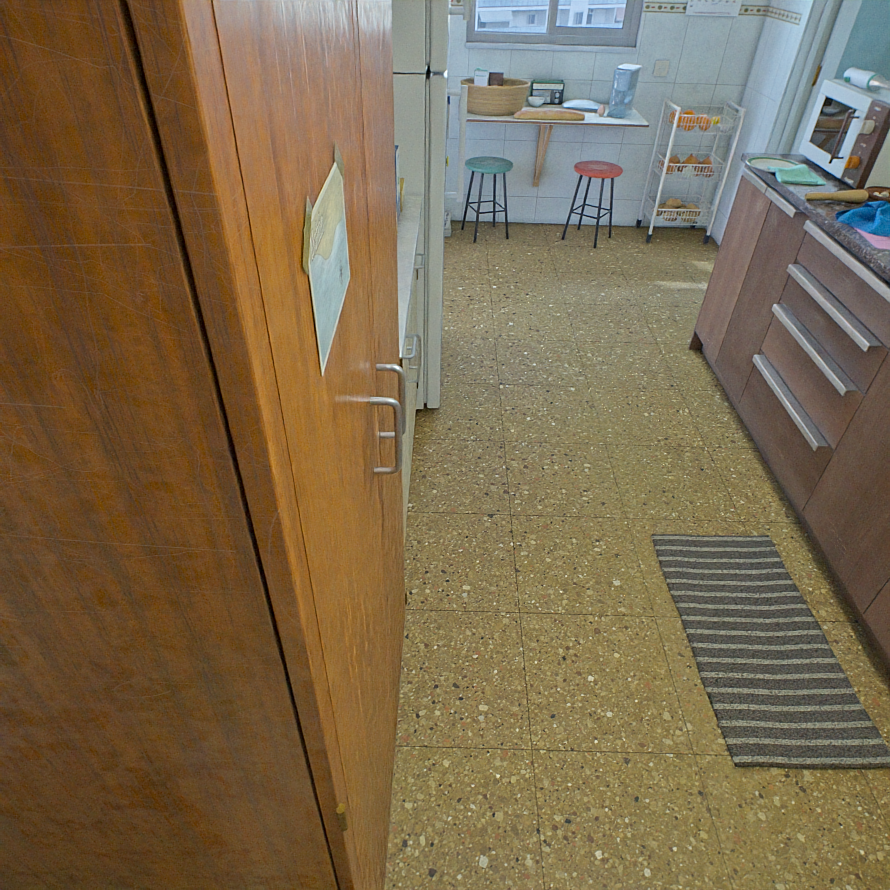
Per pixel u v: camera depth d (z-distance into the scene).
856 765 1.536
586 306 3.404
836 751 1.562
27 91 0.216
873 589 1.722
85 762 0.538
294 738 0.505
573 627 1.831
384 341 0.895
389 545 1.094
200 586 0.385
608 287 3.593
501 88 3.455
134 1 0.200
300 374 0.379
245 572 0.376
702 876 1.354
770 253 2.326
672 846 1.397
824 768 1.537
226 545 0.361
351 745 0.666
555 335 3.151
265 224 0.297
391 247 0.962
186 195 0.238
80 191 0.237
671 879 1.349
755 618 1.865
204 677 0.450
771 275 2.314
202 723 0.492
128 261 0.254
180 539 0.358
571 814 1.443
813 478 2.015
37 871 0.714
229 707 0.476
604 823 1.430
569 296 3.492
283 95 0.322
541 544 2.076
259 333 0.295
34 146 0.227
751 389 2.439
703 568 2.008
